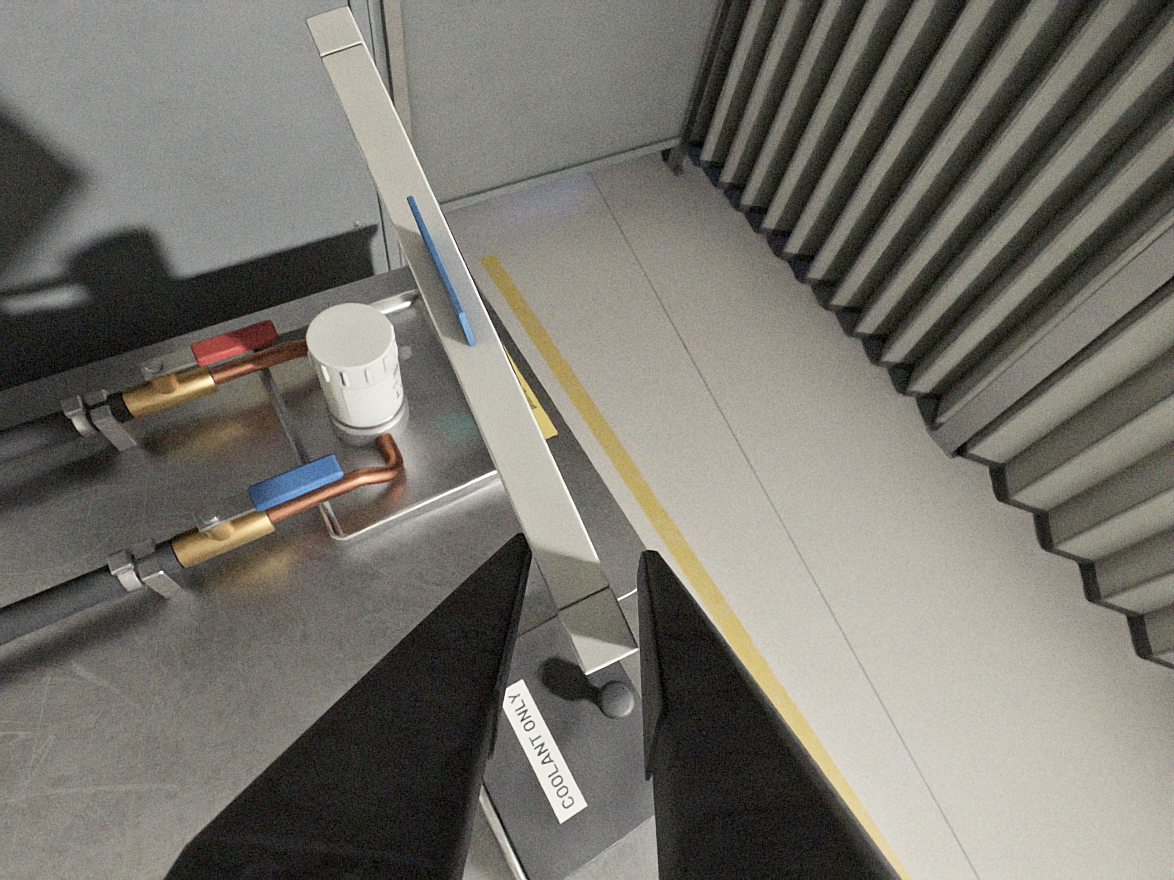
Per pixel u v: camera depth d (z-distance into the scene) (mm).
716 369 1892
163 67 599
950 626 1605
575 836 491
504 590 172
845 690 1496
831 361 1964
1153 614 1604
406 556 595
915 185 1640
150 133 637
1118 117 1270
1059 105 1353
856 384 1934
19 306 705
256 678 531
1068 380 1512
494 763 507
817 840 112
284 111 686
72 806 475
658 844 126
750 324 1993
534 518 191
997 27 1412
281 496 527
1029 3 1284
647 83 1932
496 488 639
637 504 1652
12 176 607
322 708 527
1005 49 1357
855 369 1961
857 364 1972
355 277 915
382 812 106
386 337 552
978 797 1423
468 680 138
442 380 686
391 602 574
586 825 495
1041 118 1378
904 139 1640
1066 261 1454
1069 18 1303
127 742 498
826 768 1409
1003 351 1629
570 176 2205
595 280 1996
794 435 1817
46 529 565
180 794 487
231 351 587
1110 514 1546
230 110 658
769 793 120
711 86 2136
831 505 1725
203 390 605
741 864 106
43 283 699
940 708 1505
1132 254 1308
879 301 1852
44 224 653
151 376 566
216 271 794
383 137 225
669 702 142
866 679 1515
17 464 589
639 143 2114
